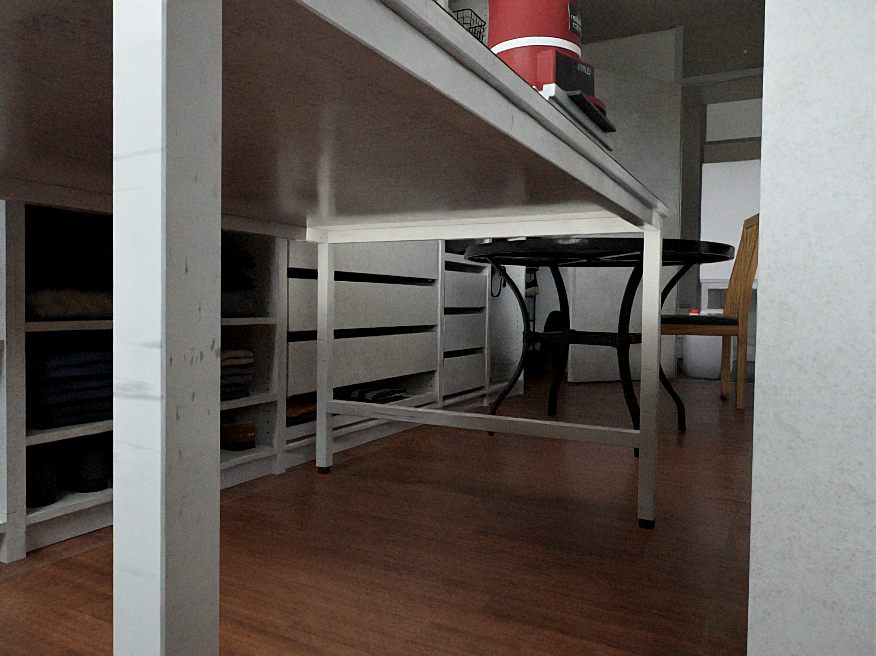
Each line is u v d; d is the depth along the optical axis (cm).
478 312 323.6
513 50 89.8
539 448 230.1
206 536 31.6
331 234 189.0
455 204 135.0
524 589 116.5
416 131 77.6
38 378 138.7
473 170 100.0
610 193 103.5
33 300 131.1
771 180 80.4
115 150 30.4
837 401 77.5
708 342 462.0
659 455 222.0
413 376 284.0
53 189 118.2
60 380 136.7
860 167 76.0
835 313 77.4
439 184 112.3
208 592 31.8
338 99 65.7
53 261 134.8
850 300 76.7
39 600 109.6
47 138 83.6
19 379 125.7
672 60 450.0
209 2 30.9
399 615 106.2
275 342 189.9
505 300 370.3
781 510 80.5
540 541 140.1
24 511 127.2
